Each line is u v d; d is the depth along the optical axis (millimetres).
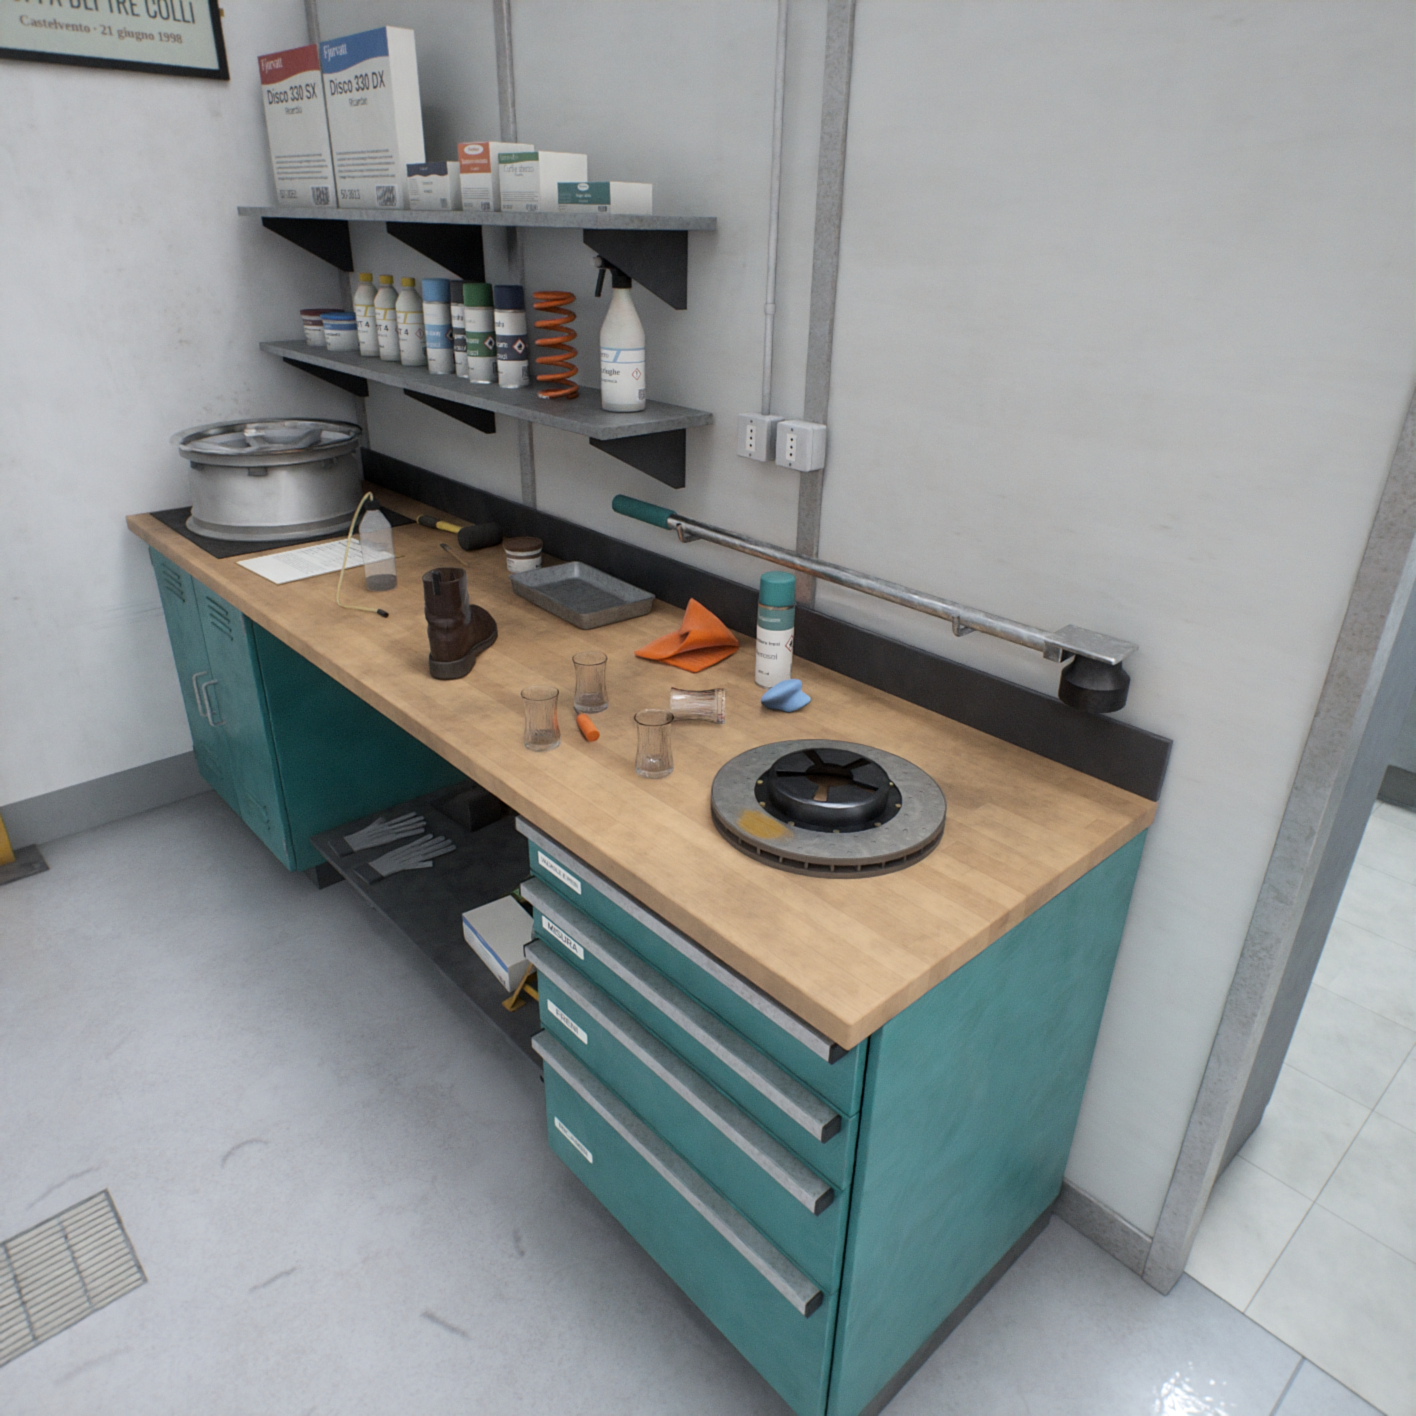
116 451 2718
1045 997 1442
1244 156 1200
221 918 2627
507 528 2618
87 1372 1599
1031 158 1386
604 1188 1750
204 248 2701
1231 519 1325
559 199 1823
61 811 2924
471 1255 1792
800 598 1930
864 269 1634
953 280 1523
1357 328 1165
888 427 1685
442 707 1724
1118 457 1412
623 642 2004
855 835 1336
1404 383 1147
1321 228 1164
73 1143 1988
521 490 2570
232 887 2747
